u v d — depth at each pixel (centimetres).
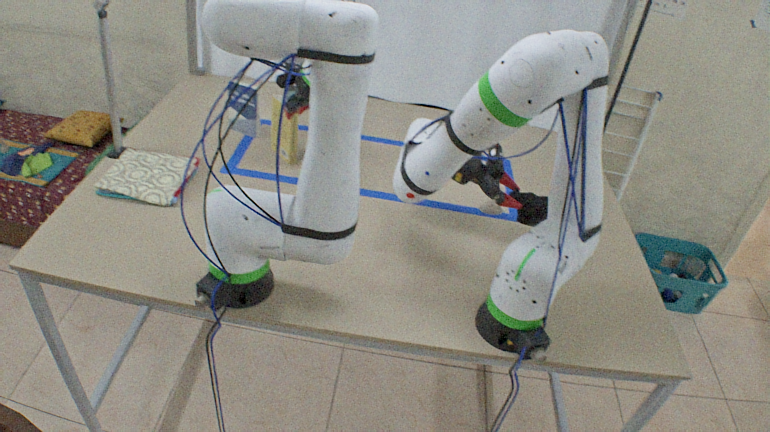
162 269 116.7
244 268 106.0
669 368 113.3
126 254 118.6
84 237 120.7
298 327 110.9
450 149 107.2
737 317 265.5
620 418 204.3
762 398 219.0
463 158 108.6
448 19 188.8
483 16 185.9
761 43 208.0
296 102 139.9
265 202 101.3
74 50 247.3
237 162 156.8
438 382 209.5
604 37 185.6
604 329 121.3
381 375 208.6
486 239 143.6
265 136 171.6
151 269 116.2
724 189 255.3
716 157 245.2
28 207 205.9
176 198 135.9
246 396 191.1
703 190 257.3
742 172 248.0
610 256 145.4
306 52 81.6
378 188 156.2
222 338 211.2
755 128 232.8
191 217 133.1
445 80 203.5
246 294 110.3
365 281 123.8
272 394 193.8
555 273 98.2
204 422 179.2
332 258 103.4
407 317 116.4
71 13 235.2
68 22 238.2
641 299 132.0
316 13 79.6
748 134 235.2
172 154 155.5
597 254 145.3
